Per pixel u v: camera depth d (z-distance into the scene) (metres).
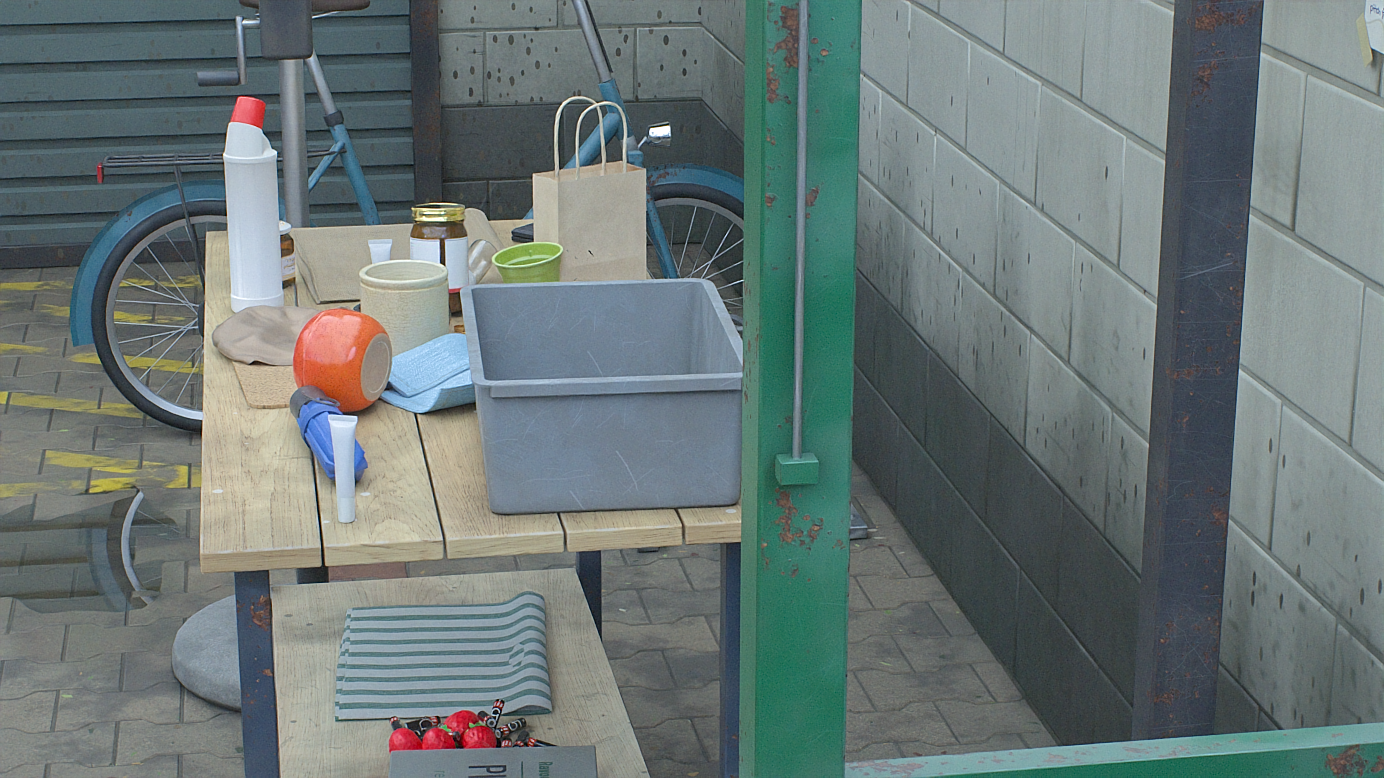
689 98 6.962
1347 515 2.932
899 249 4.906
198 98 6.804
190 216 5.386
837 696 1.665
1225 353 2.207
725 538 2.705
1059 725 4.051
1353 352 2.896
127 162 5.293
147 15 6.697
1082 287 3.833
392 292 3.161
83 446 5.428
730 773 2.834
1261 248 3.143
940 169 4.586
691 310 3.053
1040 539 4.103
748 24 1.573
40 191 6.783
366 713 3.560
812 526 1.627
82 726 4.108
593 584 4.082
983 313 4.358
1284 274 3.077
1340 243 2.913
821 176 1.560
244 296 3.440
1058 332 3.959
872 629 4.496
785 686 1.657
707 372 2.982
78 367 5.969
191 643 4.277
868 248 5.149
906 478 4.937
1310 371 3.016
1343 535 2.945
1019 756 1.750
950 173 4.522
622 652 4.395
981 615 4.460
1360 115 2.844
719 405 2.699
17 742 4.050
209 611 4.409
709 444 2.713
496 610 3.911
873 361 5.157
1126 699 3.710
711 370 2.949
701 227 7.050
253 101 3.384
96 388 5.813
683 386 2.677
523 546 2.669
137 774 3.943
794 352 1.581
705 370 2.999
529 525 2.688
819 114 1.549
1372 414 2.853
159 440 5.466
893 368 4.995
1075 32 3.806
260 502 2.753
